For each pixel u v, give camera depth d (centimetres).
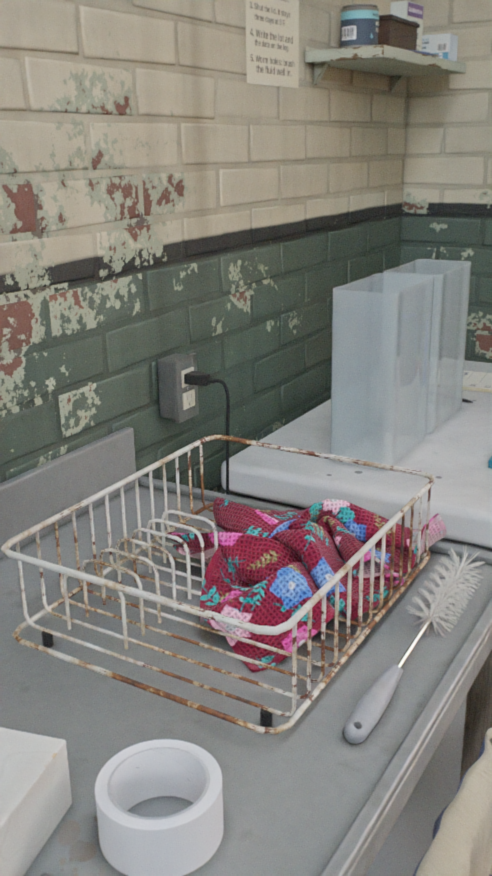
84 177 119.8
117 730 80.4
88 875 64.4
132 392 136.4
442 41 195.2
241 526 109.0
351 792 72.1
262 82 155.0
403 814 150.0
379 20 171.2
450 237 222.0
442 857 78.0
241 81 150.4
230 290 158.0
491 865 98.8
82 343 124.4
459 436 158.7
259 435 176.2
